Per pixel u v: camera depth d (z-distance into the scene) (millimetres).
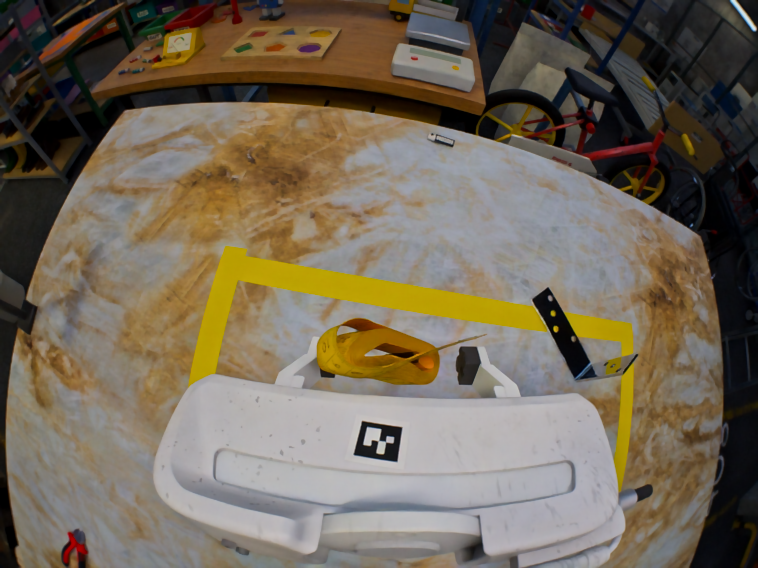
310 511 81
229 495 79
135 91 639
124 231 405
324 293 402
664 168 852
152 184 442
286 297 395
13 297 953
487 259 443
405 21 790
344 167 479
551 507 79
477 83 667
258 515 70
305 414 118
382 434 112
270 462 99
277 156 478
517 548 68
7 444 210
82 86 1168
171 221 419
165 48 629
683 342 428
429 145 516
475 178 498
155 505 266
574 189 524
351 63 648
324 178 468
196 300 380
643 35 2875
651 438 353
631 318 434
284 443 105
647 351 413
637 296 452
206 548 255
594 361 399
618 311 436
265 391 126
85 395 302
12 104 649
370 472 98
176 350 353
